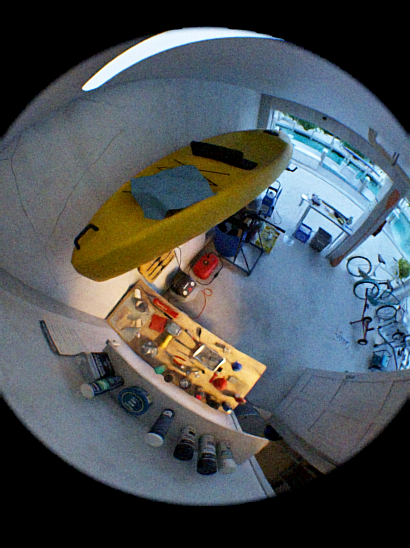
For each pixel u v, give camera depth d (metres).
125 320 1.316
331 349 1.815
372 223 1.398
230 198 0.604
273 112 1.295
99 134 0.441
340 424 0.389
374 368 1.310
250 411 1.064
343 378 0.894
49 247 0.555
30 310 0.378
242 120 1.260
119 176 0.745
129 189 0.659
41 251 0.509
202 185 0.630
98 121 0.374
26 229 0.368
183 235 0.566
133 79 0.248
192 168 0.700
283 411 1.263
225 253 2.532
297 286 2.379
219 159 0.774
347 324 1.982
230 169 0.715
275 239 2.785
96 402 0.320
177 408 0.433
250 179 0.658
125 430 0.271
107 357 0.499
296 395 1.375
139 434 0.291
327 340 1.903
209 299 2.304
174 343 1.245
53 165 0.343
